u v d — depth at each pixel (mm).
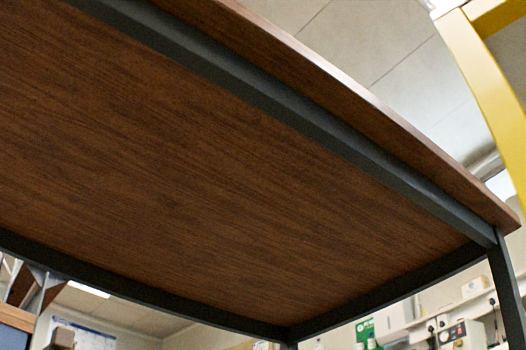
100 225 862
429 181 735
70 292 5156
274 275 1007
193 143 680
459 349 2256
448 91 2684
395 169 667
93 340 5509
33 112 627
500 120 284
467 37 344
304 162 711
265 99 548
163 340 6153
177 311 1074
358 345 3259
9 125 648
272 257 942
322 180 744
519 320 707
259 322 1217
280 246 907
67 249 946
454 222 755
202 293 1090
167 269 995
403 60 2521
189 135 667
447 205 736
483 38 363
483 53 323
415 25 2330
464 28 351
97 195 786
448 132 2966
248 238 885
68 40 531
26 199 802
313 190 765
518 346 682
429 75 2595
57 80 582
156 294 1063
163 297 1071
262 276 1011
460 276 2884
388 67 2568
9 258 4567
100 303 5357
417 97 2736
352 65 2567
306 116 576
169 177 743
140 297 1030
